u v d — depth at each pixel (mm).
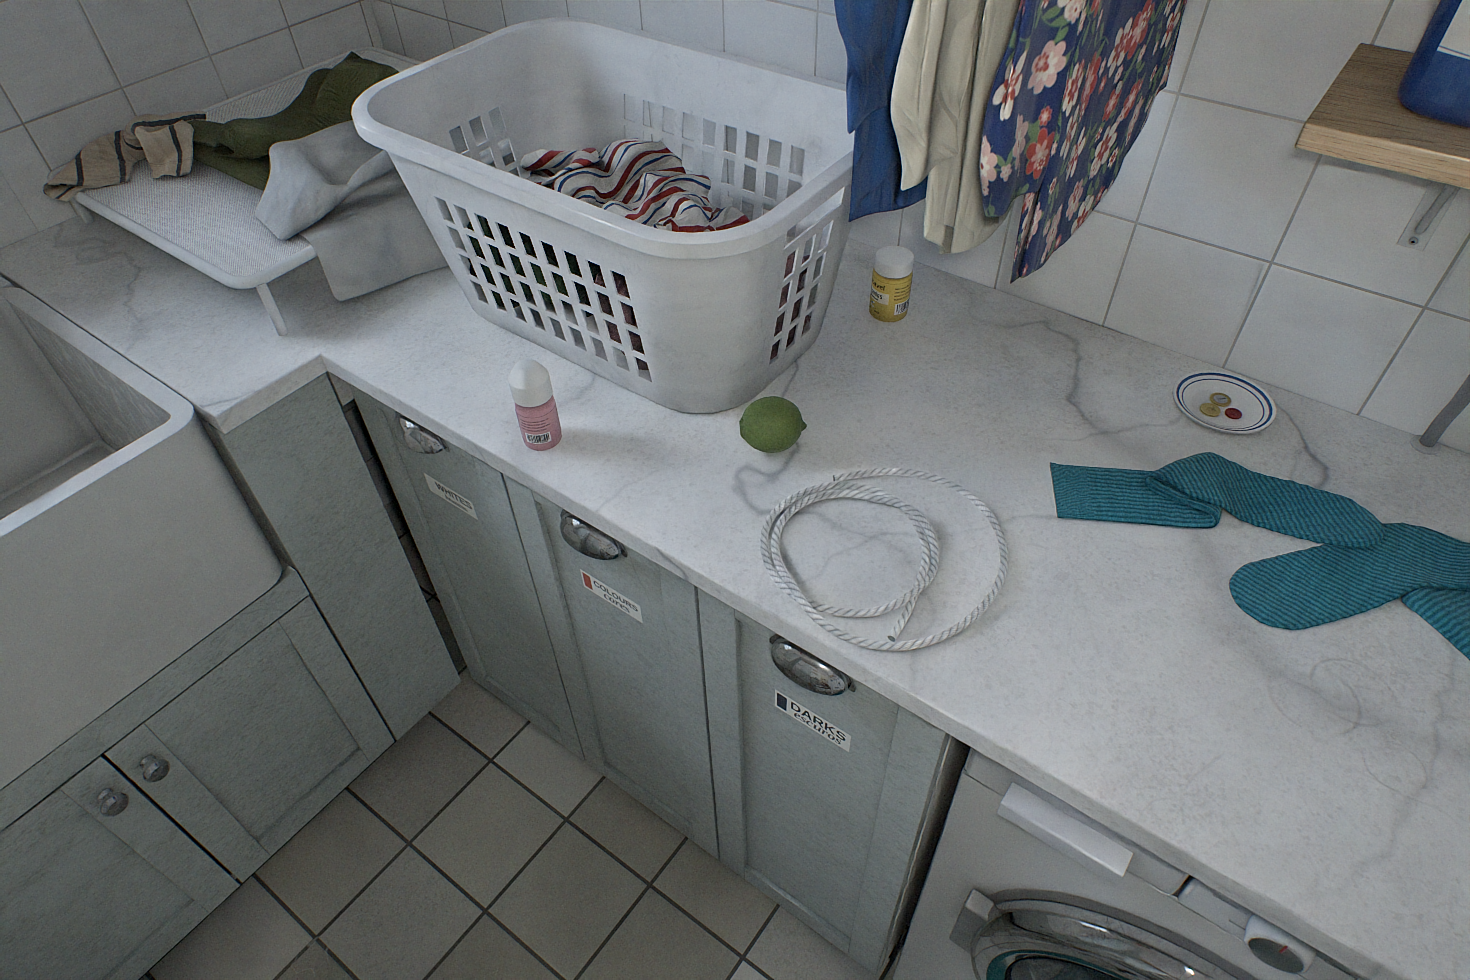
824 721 1007
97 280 1305
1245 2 880
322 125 1345
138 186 1316
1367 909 676
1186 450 1014
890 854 1093
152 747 1248
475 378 1131
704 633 1038
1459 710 786
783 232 867
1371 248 940
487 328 1203
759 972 1492
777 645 928
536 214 950
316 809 1581
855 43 624
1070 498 961
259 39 1547
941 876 1128
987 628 857
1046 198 708
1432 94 721
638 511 970
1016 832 958
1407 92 739
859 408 1076
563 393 1107
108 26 1367
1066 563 908
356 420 2055
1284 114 916
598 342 1169
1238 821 724
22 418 1373
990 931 1047
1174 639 843
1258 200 977
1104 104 753
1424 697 796
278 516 1256
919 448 1026
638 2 1313
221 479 1159
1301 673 815
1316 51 869
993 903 1071
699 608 1009
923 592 887
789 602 883
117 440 1399
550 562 1187
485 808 1696
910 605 867
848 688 909
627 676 1286
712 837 1462
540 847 1643
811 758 1084
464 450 1081
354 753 1605
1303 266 990
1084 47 631
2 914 1178
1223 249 1030
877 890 1183
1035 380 1103
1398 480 975
